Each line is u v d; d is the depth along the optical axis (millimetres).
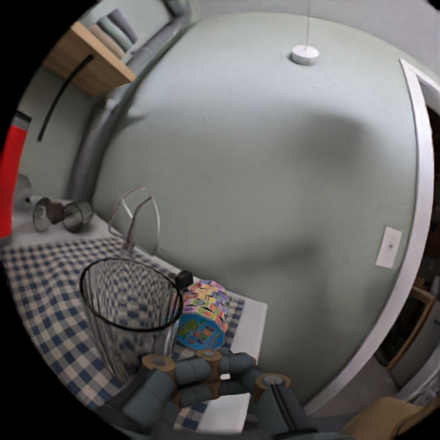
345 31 449
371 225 404
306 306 408
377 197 406
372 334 360
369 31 414
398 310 356
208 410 55
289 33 472
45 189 238
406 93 405
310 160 431
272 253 427
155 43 389
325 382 371
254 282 426
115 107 424
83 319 71
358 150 419
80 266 138
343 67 437
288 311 412
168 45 532
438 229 1316
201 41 518
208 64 493
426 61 347
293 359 396
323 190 423
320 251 415
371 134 416
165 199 466
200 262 444
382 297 383
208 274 440
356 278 399
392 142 407
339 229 413
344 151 423
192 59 507
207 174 456
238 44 490
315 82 443
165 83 510
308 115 439
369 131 417
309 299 409
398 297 360
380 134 413
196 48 515
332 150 426
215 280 437
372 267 395
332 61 443
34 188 174
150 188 476
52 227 146
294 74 452
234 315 224
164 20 357
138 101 522
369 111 420
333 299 402
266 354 407
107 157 519
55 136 224
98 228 292
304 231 422
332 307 400
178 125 480
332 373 374
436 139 1088
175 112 487
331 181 422
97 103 370
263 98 456
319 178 426
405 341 874
